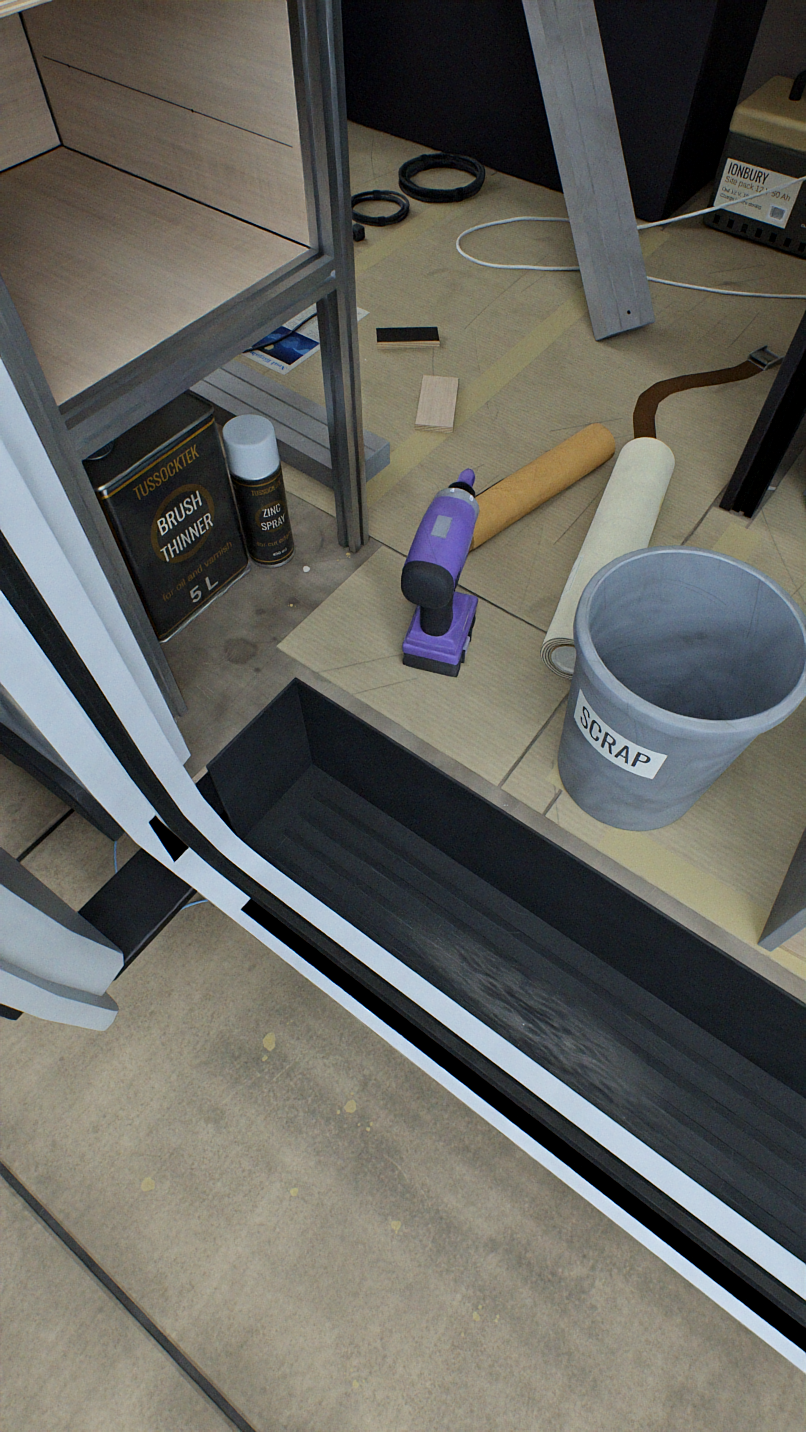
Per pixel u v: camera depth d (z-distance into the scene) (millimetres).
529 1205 1208
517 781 910
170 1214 1195
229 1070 1306
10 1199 1202
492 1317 1132
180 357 671
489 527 1078
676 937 844
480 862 1036
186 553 958
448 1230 1189
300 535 1126
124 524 850
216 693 974
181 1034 1335
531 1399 1084
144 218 800
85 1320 1124
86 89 806
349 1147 1247
